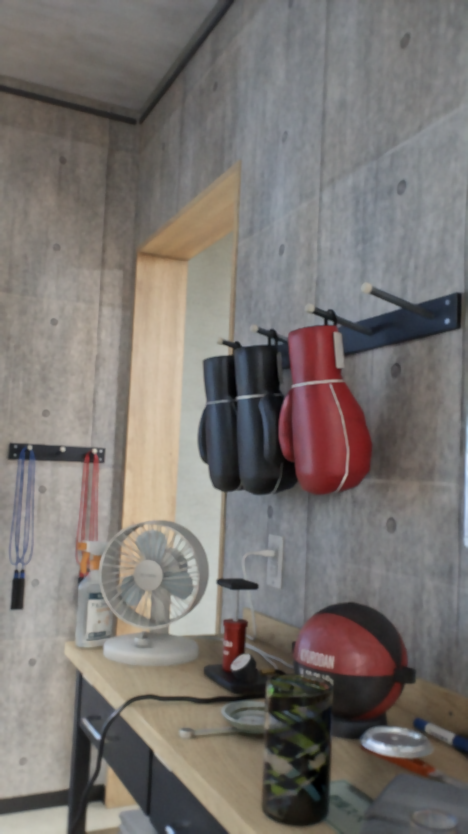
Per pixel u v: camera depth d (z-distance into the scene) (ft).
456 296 4.013
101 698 4.832
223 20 7.480
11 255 9.146
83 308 9.491
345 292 5.077
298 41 5.974
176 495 9.895
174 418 9.659
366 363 4.791
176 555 5.369
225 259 10.373
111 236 9.694
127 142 9.851
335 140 5.343
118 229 9.739
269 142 6.322
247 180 6.675
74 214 9.502
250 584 4.582
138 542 5.209
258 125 6.547
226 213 8.020
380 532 4.529
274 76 6.326
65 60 8.787
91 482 9.423
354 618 3.740
